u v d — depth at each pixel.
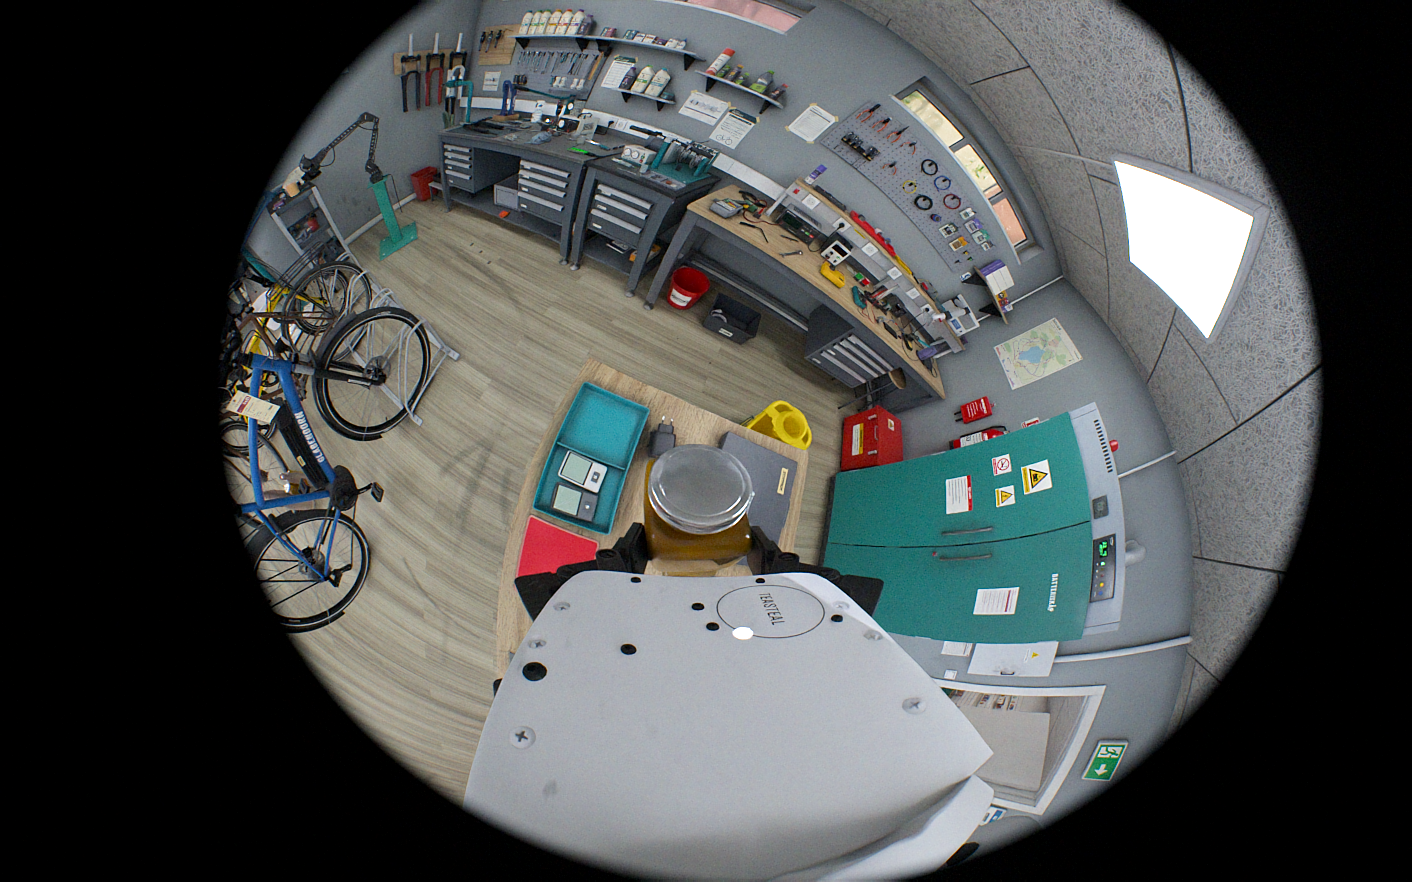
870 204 1.319
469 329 0.776
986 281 1.335
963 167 0.821
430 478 0.420
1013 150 0.493
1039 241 1.005
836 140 0.934
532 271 1.132
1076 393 0.906
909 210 1.259
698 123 0.885
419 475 0.368
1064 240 0.740
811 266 1.319
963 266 1.490
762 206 1.349
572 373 1.177
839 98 0.648
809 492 1.819
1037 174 0.494
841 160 1.071
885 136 0.822
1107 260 0.399
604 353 1.337
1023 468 0.795
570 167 0.667
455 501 0.494
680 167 0.993
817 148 1.022
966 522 0.916
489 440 0.753
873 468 1.623
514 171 0.755
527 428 0.921
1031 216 0.856
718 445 0.605
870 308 1.576
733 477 0.129
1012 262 1.268
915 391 2.275
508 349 0.948
